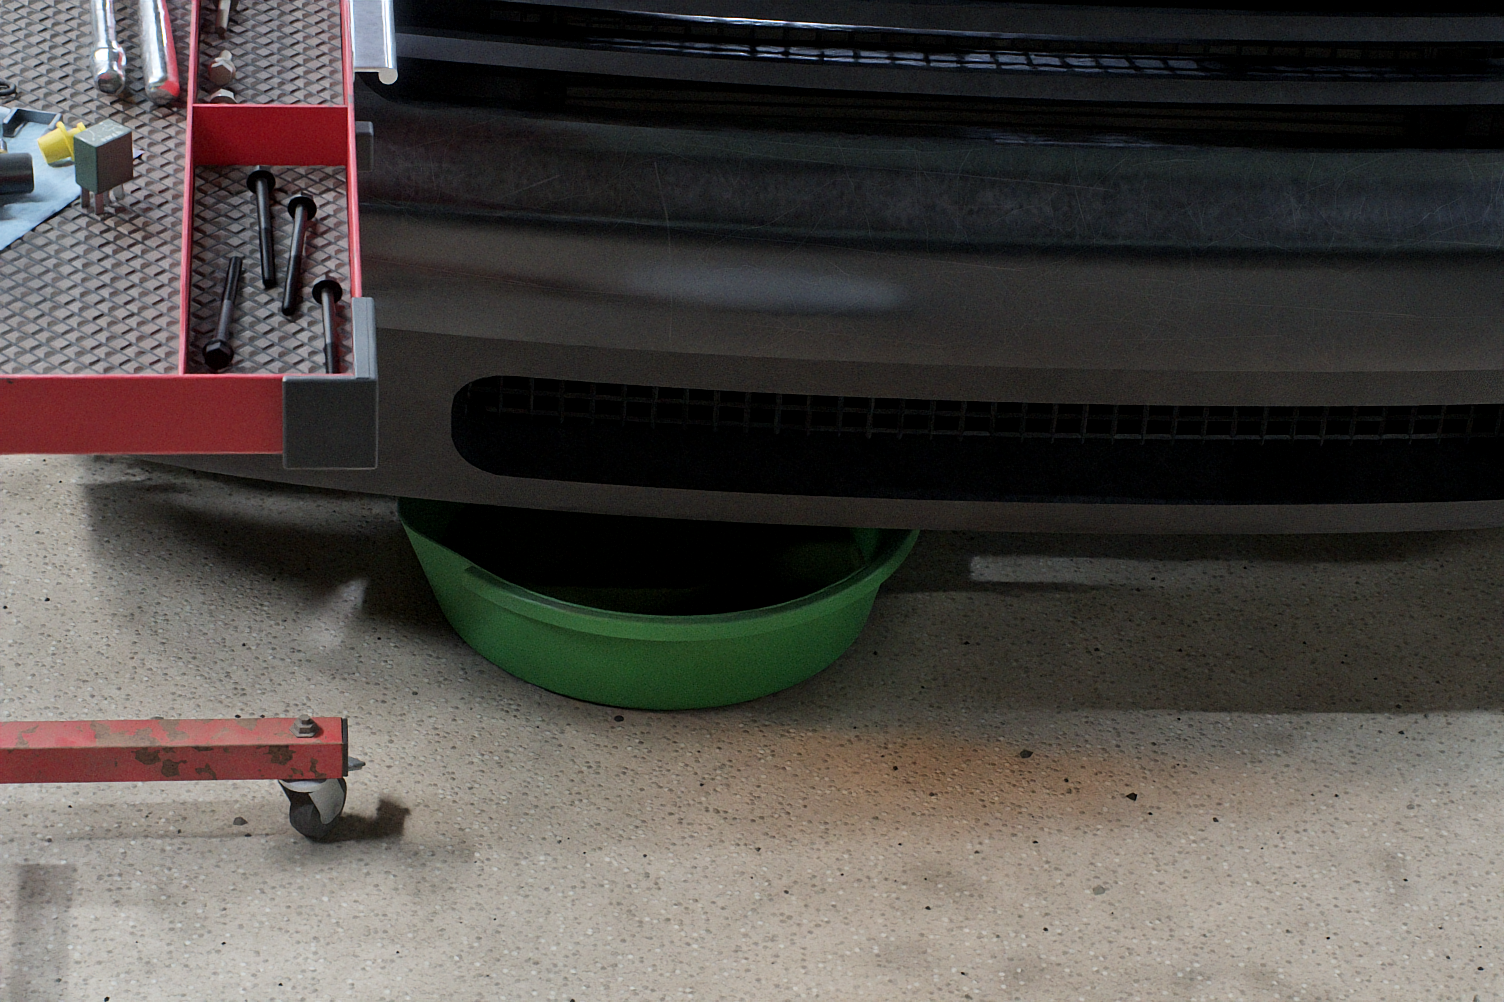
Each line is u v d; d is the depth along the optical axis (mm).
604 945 2526
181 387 1463
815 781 2699
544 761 2698
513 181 2368
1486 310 2435
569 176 2370
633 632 2673
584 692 2749
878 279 2384
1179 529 2595
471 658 2801
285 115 1670
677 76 2354
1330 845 2675
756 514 2566
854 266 2378
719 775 2697
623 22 2416
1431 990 2544
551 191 2366
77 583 2850
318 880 2565
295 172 1679
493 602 2732
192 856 2578
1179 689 2828
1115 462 2587
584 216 2364
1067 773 2727
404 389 2481
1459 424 2774
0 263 1590
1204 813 2697
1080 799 2701
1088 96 2367
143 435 1474
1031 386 2452
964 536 2989
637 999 2481
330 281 1571
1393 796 2730
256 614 2831
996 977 2525
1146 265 2390
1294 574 2974
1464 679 2864
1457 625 2927
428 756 2693
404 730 2718
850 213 2371
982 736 2759
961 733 2761
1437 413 2786
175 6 1814
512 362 2441
